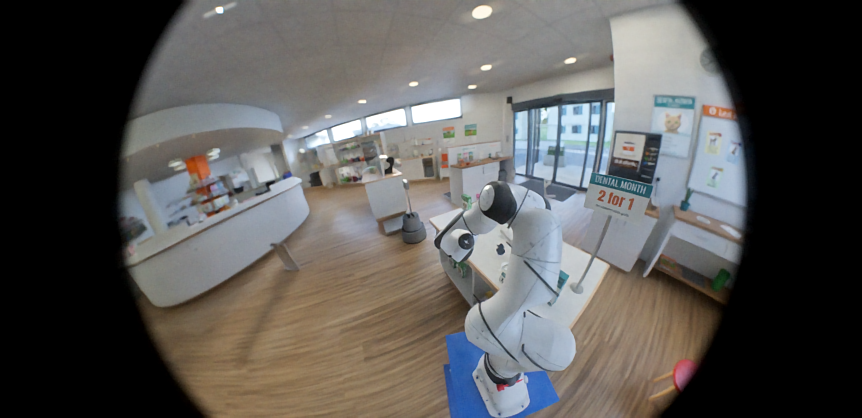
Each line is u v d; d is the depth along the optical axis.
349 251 2.243
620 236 1.083
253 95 1.644
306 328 1.099
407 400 0.649
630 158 0.940
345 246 2.376
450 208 3.256
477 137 5.184
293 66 1.451
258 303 1.270
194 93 0.792
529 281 0.252
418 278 1.664
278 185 2.631
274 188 2.507
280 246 1.671
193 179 1.732
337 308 1.336
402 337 1.073
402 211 3.235
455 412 0.562
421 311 1.288
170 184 1.839
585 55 1.694
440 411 0.580
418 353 0.947
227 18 0.399
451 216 1.424
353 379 0.756
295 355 0.846
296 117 3.556
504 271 0.768
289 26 0.832
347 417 0.515
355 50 1.575
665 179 0.835
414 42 1.654
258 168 6.950
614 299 0.913
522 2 0.938
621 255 1.079
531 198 0.349
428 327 1.140
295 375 0.697
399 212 3.211
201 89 0.831
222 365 0.510
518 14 1.121
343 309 1.328
